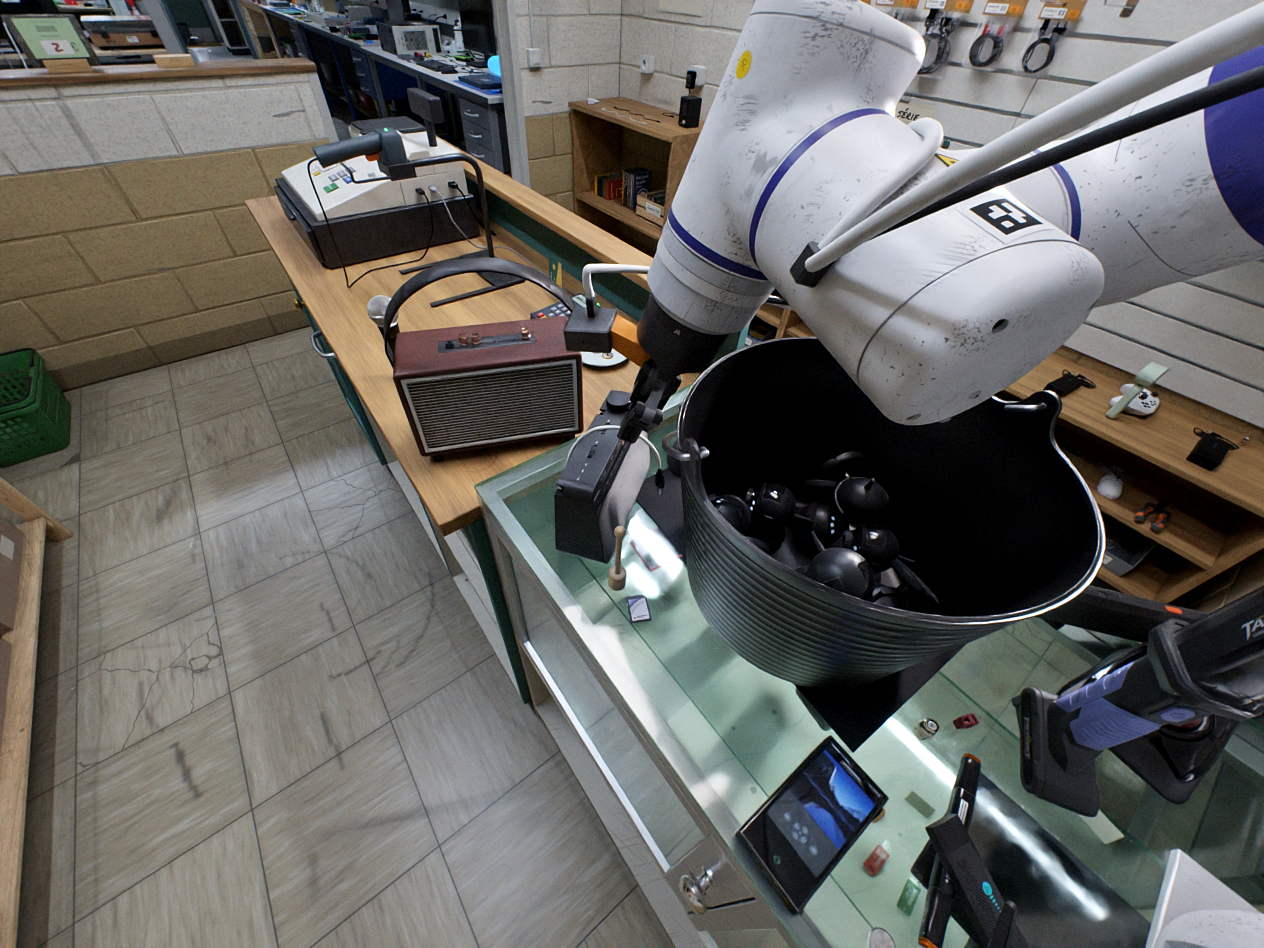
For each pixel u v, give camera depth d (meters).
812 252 0.231
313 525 1.755
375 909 1.057
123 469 1.910
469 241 1.305
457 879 1.095
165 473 1.903
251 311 2.476
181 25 9.746
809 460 0.618
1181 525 1.505
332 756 1.254
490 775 1.237
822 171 0.242
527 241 1.349
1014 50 1.523
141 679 1.369
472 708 1.346
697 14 2.334
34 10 2.935
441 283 1.182
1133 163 0.232
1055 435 1.786
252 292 2.430
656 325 0.398
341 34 4.590
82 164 1.864
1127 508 1.547
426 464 0.761
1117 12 1.335
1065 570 0.362
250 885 1.077
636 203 2.932
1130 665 0.381
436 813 1.178
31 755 1.233
